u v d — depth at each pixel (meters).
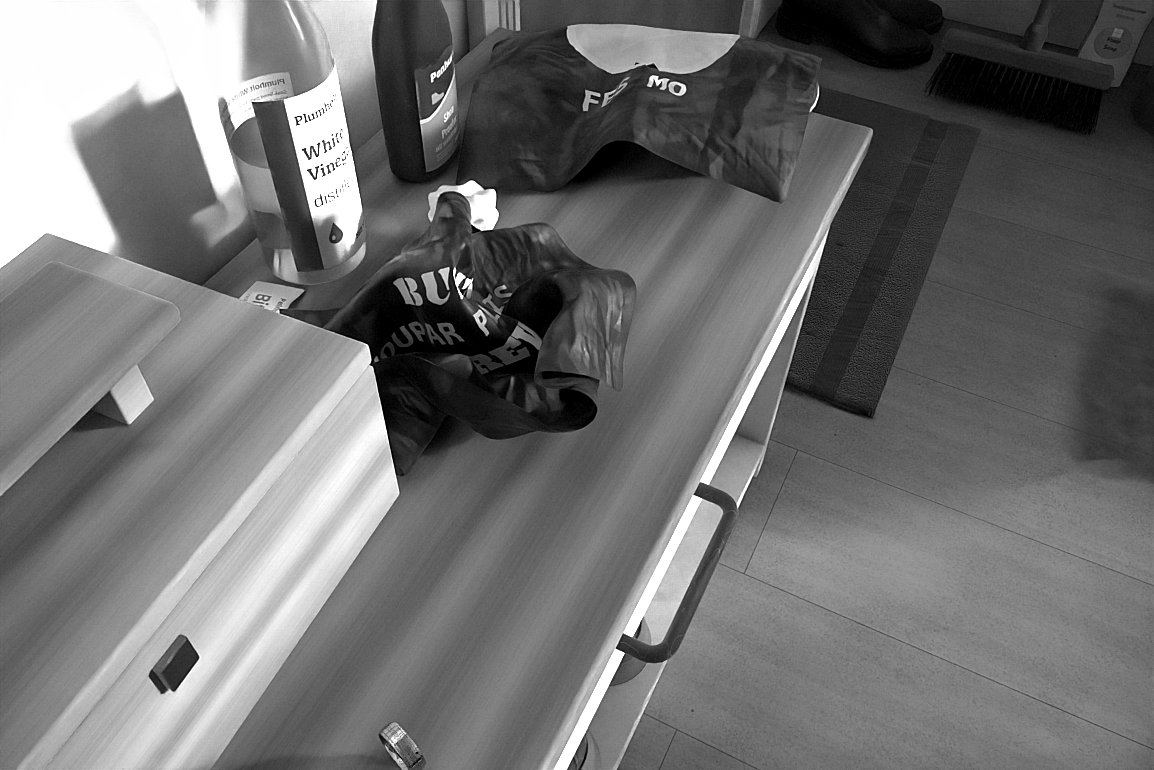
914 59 1.683
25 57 0.475
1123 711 0.911
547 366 0.501
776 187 0.643
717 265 0.640
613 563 0.484
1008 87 1.568
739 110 0.670
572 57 0.726
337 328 0.529
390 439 0.500
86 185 0.536
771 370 0.958
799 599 0.985
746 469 1.018
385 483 0.487
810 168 0.716
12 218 0.501
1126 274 1.339
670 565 0.937
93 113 0.523
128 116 0.546
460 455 0.528
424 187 0.692
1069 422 1.153
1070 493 1.082
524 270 0.613
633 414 0.550
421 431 0.507
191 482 0.370
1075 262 1.354
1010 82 1.566
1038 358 1.225
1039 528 1.049
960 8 1.810
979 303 1.293
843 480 1.089
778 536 1.036
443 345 0.547
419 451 0.510
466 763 0.415
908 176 1.472
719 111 0.670
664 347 0.587
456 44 0.845
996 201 1.447
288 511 0.402
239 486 0.369
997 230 1.400
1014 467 1.106
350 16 0.696
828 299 1.284
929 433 1.138
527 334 0.556
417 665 0.445
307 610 0.449
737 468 1.019
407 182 0.696
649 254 0.646
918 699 0.915
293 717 0.427
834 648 0.949
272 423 0.390
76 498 0.364
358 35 0.713
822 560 1.017
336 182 0.571
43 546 0.349
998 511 1.064
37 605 0.333
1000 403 1.172
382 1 0.606
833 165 0.719
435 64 0.636
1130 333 1.259
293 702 0.432
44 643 0.324
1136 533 1.047
